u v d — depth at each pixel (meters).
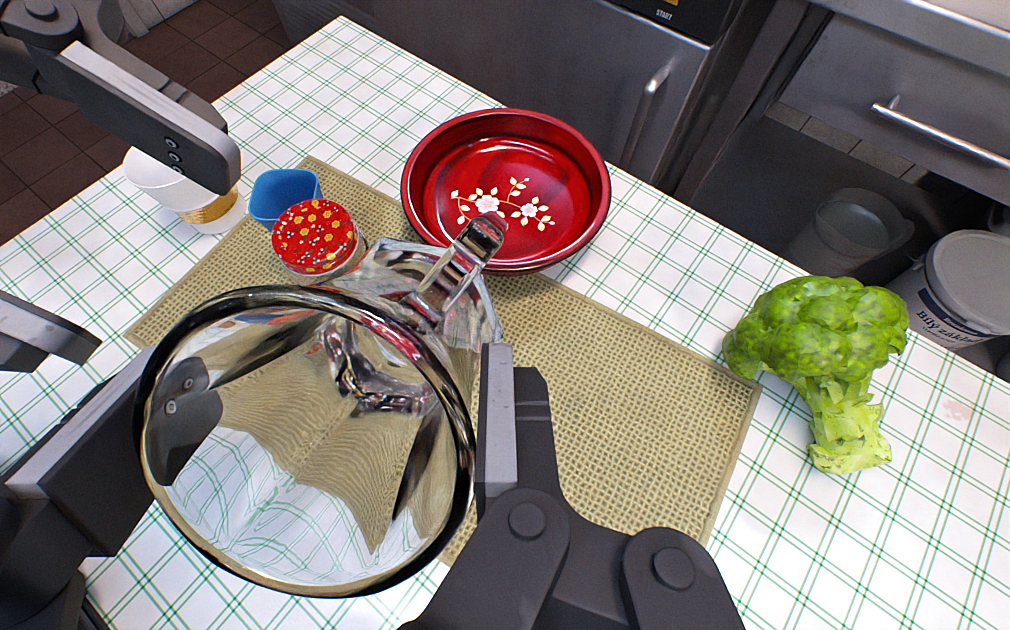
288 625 0.383
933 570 0.397
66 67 0.100
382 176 0.590
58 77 0.108
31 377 0.476
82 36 0.105
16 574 0.068
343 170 0.595
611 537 0.066
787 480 0.430
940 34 0.518
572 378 0.470
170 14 1.905
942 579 0.395
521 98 0.973
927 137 0.617
